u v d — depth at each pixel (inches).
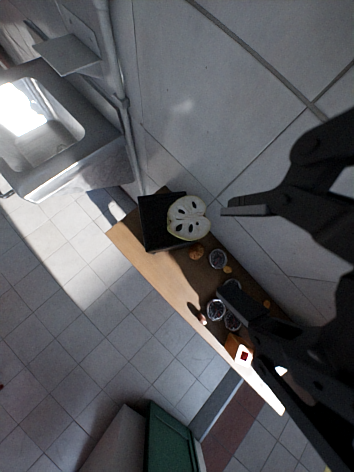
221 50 4.75
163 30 5.54
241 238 13.25
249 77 4.76
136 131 13.56
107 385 36.87
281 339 2.15
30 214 42.18
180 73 6.43
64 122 19.05
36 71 15.28
